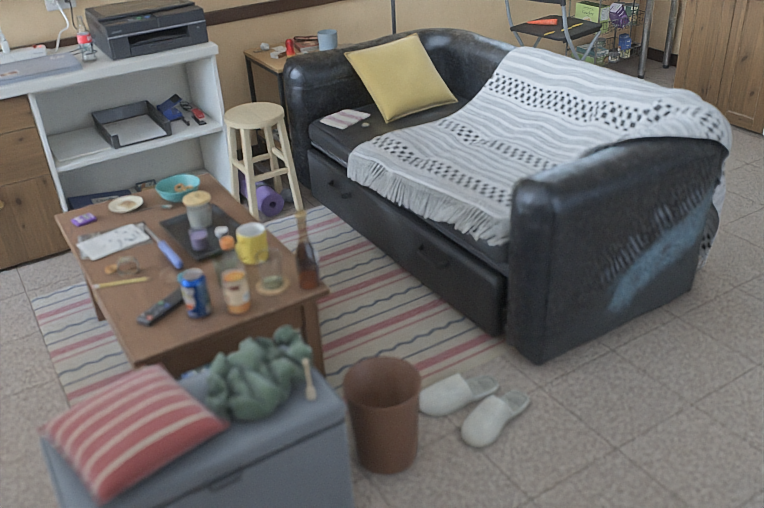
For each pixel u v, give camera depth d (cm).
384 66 317.2
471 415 214.5
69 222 248.5
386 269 292.2
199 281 192.4
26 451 218.4
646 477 198.5
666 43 475.2
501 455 207.7
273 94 382.6
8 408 234.8
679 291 255.2
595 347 245.7
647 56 501.5
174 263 218.1
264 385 166.5
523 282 218.3
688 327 252.2
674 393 225.3
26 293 291.6
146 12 302.5
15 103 281.1
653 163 218.9
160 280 214.7
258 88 376.8
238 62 365.5
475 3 425.6
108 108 339.6
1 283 298.9
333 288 282.7
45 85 281.4
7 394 240.6
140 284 213.4
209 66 319.4
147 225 243.9
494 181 254.1
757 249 291.8
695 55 400.3
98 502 144.6
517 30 411.5
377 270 291.9
